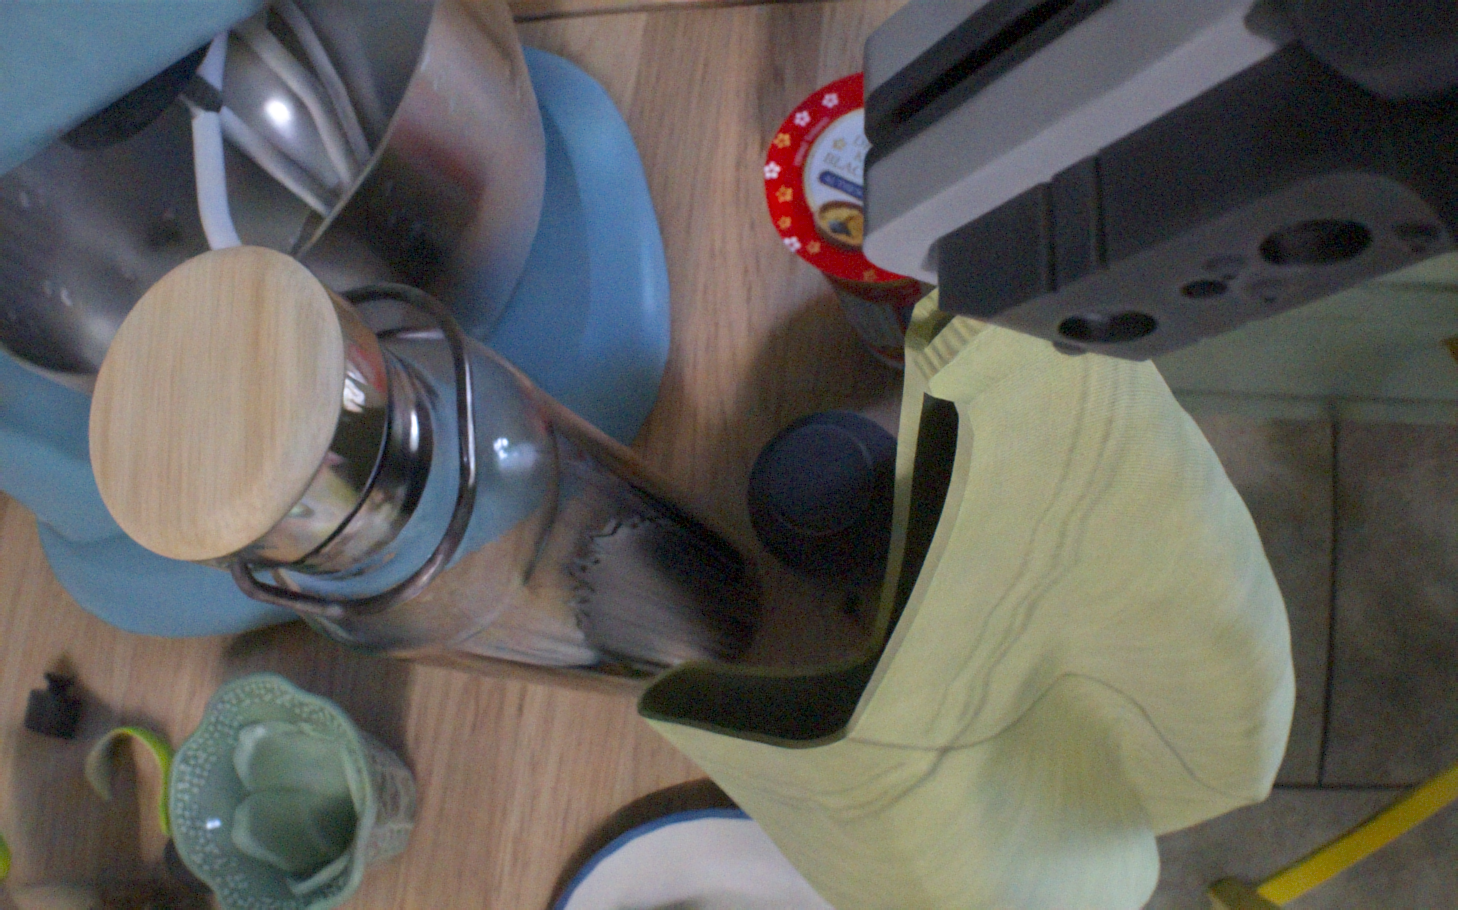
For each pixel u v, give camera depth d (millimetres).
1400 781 963
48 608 509
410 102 277
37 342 336
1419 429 1085
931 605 131
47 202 382
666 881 356
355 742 355
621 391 408
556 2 526
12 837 469
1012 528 121
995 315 64
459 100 297
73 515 450
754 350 428
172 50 237
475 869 391
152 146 424
